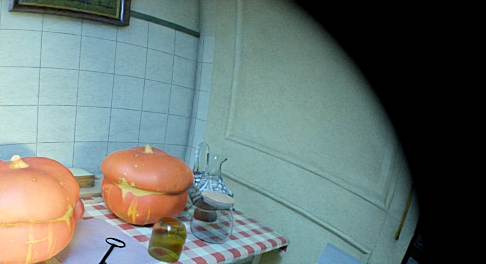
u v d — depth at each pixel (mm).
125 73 1069
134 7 902
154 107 1203
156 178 704
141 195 743
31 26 840
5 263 587
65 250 697
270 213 1000
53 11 798
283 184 911
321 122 690
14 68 914
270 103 852
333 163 700
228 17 825
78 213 775
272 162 929
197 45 1088
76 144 1170
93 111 1118
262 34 739
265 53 772
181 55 1096
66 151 1171
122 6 870
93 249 707
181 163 726
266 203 1009
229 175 1132
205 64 1104
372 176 573
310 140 756
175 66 1120
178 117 1275
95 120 1142
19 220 515
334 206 735
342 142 642
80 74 1012
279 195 939
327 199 755
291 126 808
